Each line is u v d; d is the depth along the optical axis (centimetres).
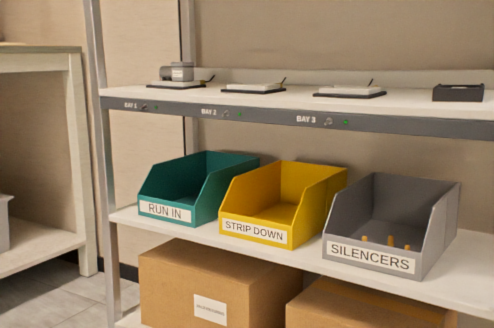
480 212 133.3
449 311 123.6
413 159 139.4
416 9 132.1
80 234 211.7
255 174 139.8
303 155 157.0
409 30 133.8
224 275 133.9
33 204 237.7
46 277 216.3
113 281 150.1
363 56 141.3
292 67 153.3
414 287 101.9
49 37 209.1
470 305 95.9
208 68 159.2
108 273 149.9
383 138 142.6
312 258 114.8
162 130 186.5
